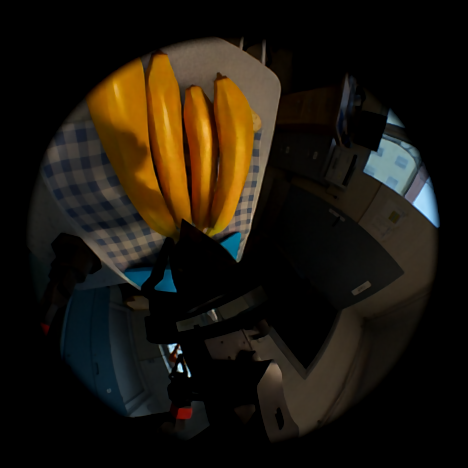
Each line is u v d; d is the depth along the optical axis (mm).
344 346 369
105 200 64
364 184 443
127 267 142
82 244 110
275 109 74
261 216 1734
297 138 565
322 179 650
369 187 402
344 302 660
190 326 1559
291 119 447
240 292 58
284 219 1329
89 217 55
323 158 483
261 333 83
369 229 532
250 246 2278
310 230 1023
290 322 1826
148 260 166
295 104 306
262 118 86
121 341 678
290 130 621
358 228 511
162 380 574
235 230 252
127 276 142
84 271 109
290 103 326
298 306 1840
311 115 293
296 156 687
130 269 140
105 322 441
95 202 54
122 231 104
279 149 795
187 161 101
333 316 726
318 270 1005
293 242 1291
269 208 1509
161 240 160
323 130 349
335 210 691
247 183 174
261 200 1456
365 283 453
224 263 65
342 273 714
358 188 528
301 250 1200
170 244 113
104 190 56
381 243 404
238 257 364
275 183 1252
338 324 600
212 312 486
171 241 117
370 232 525
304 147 568
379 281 313
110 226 86
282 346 550
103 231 80
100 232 77
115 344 522
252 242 2201
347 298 632
